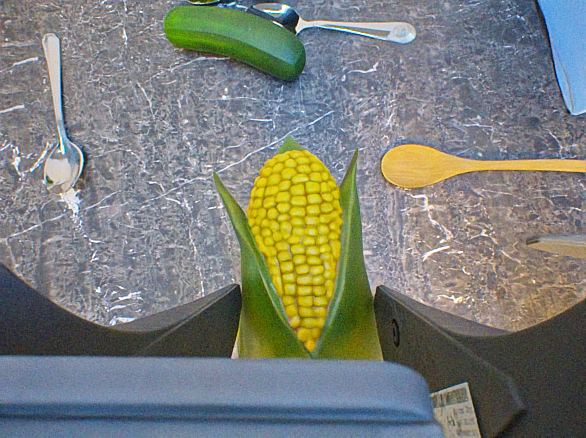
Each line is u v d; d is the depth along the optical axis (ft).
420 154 1.291
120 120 1.285
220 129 1.296
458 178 1.309
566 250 0.493
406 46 1.372
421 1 1.400
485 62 1.376
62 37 1.318
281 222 0.440
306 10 1.374
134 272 1.216
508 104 1.357
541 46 1.395
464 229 1.284
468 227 1.286
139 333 0.220
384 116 1.330
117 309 1.197
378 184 1.293
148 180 1.260
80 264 1.212
